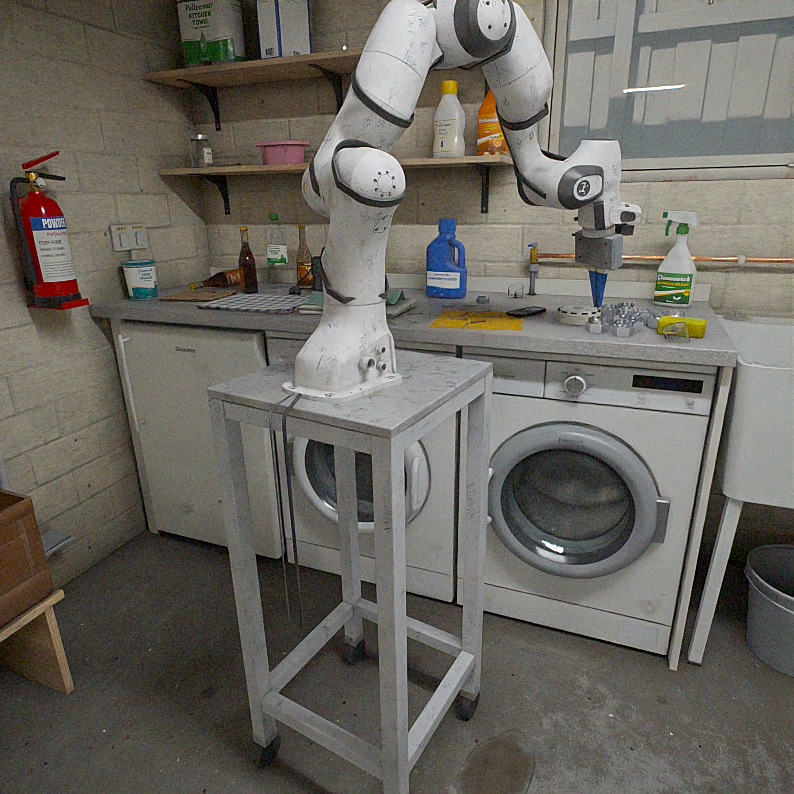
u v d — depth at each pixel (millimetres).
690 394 1328
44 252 1601
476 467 1179
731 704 1438
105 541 2062
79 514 1947
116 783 1271
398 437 842
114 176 1930
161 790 1254
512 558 1653
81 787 1264
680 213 1608
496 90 1057
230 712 1441
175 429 1957
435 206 1992
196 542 2156
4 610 1307
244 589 1133
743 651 1602
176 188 2194
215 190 2301
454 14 894
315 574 1961
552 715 1416
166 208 2158
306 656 1357
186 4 1909
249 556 1124
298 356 975
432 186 1974
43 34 1654
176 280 2246
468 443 1172
